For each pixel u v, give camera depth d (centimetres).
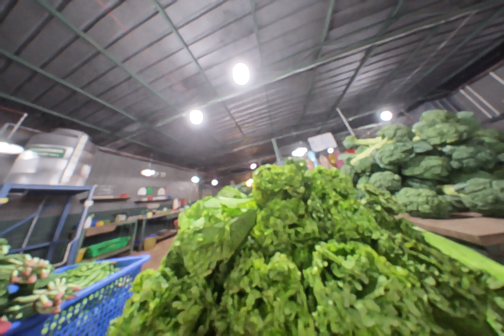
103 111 230.7
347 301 17.3
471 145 48.0
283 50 185.4
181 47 161.6
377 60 226.3
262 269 22.1
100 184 256.1
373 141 110.1
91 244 222.8
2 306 29.2
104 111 231.1
